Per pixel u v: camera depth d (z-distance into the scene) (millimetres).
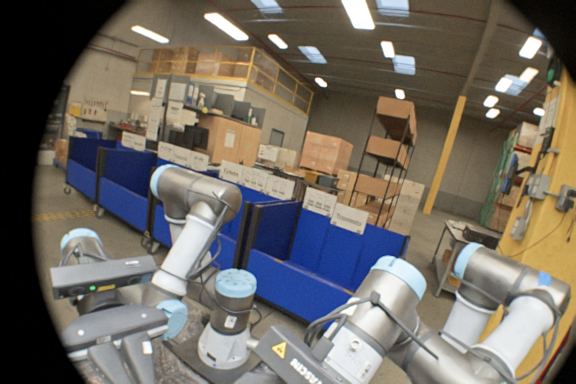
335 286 1822
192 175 448
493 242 3113
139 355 259
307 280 1880
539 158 1124
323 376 176
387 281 259
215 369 530
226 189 425
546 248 984
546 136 1025
